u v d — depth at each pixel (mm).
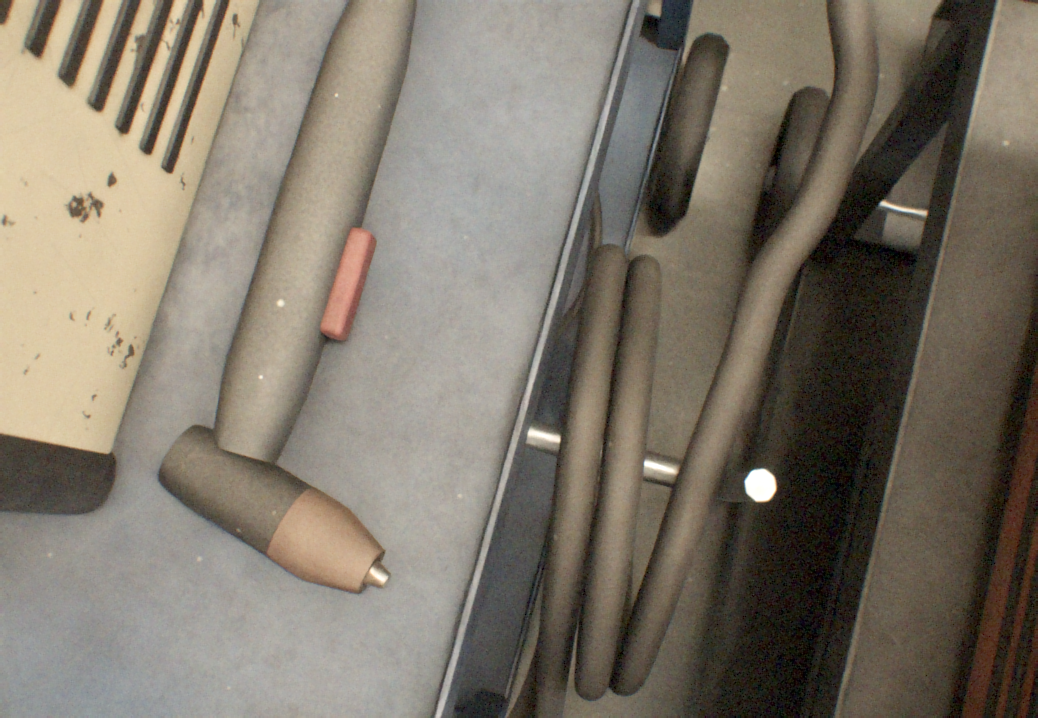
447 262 454
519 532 958
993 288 493
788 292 1125
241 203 466
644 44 1023
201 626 437
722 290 1131
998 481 479
